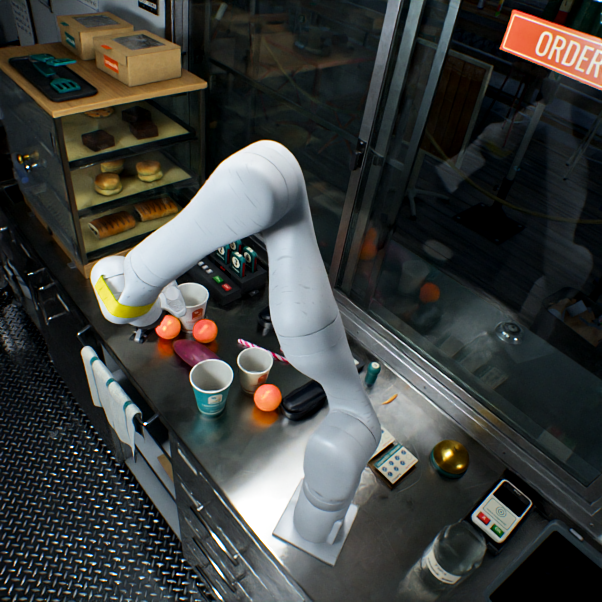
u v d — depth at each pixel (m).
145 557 1.696
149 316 0.882
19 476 1.835
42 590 1.570
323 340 0.648
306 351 0.652
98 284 0.737
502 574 0.751
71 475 1.873
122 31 1.306
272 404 1.102
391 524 0.981
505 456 1.068
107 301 0.729
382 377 1.257
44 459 1.903
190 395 1.142
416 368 1.172
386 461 1.058
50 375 2.194
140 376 1.162
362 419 0.753
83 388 1.752
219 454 1.044
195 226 0.593
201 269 1.420
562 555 0.699
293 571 0.891
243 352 1.144
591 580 0.677
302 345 0.648
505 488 1.027
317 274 0.639
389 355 1.221
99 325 1.260
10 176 1.780
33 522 1.720
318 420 1.138
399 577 0.906
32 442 1.947
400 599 0.877
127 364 1.182
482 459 1.113
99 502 1.814
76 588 1.587
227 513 1.020
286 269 0.640
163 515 1.720
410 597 0.881
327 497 0.796
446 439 1.146
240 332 1.306
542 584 0.714
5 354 2.240
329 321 0.647
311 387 1.162
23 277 1.840
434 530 0.982
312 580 0.884
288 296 0.637
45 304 1.662
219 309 1.358
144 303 0.738
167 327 1.214
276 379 1.207
